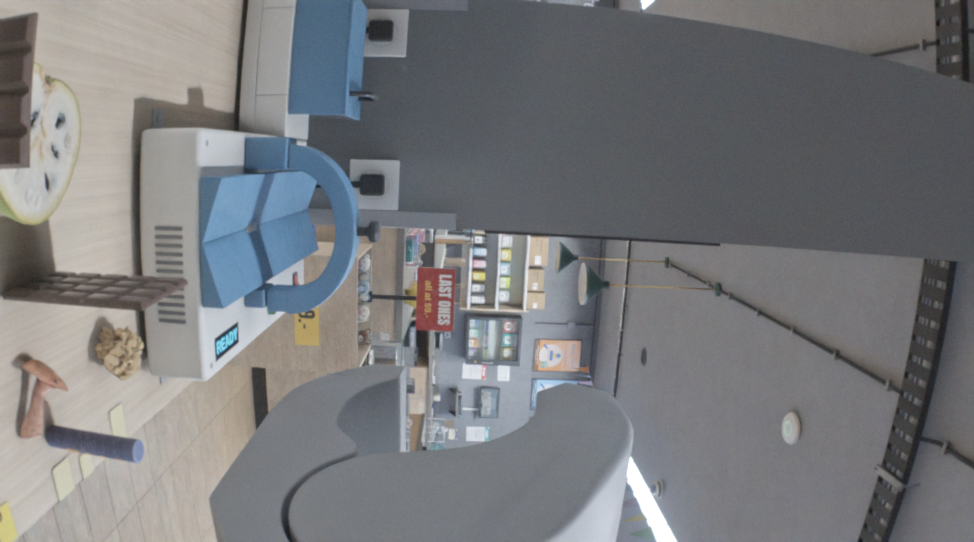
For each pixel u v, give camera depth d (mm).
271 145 618
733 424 3797
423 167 1028
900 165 1064
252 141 616
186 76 599
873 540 2045
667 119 1031
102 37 421
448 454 124
